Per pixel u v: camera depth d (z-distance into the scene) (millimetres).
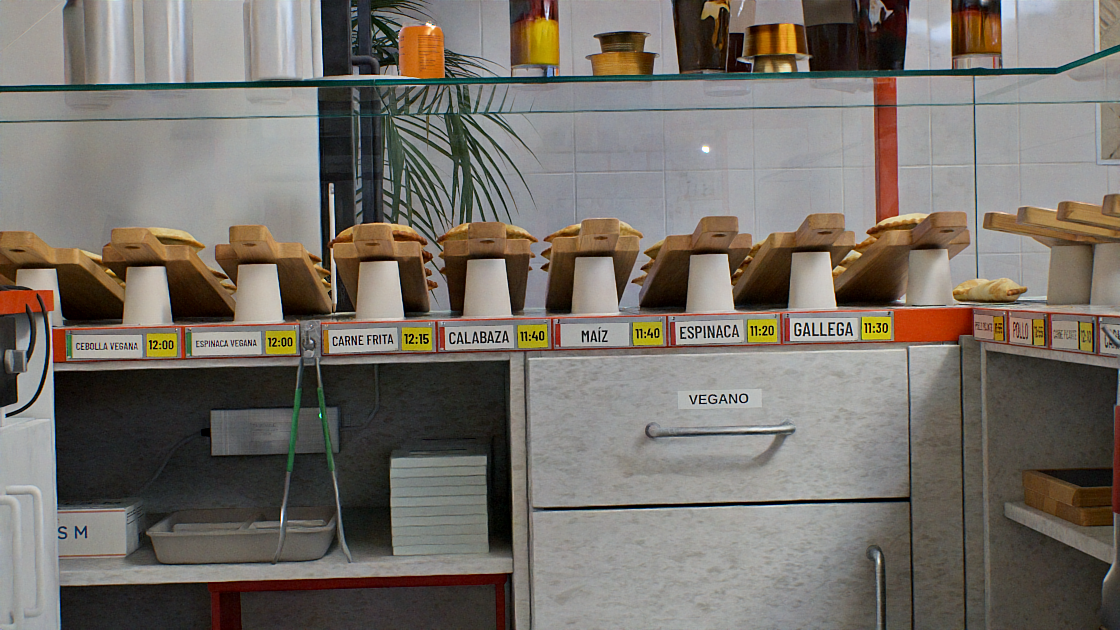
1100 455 2138
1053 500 1995
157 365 2125
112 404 2675
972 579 2153
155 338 2115
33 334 1975
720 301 2271
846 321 2151
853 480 2146
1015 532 2135
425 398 2696
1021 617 2138
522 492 2148
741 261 2370
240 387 2683
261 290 2250
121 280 2518
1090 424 2136
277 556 2096
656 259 2418
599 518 2134
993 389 2130
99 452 2676
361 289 2257
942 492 2152
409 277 2406
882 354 2144
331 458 2096
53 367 2120
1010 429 2132
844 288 2591
